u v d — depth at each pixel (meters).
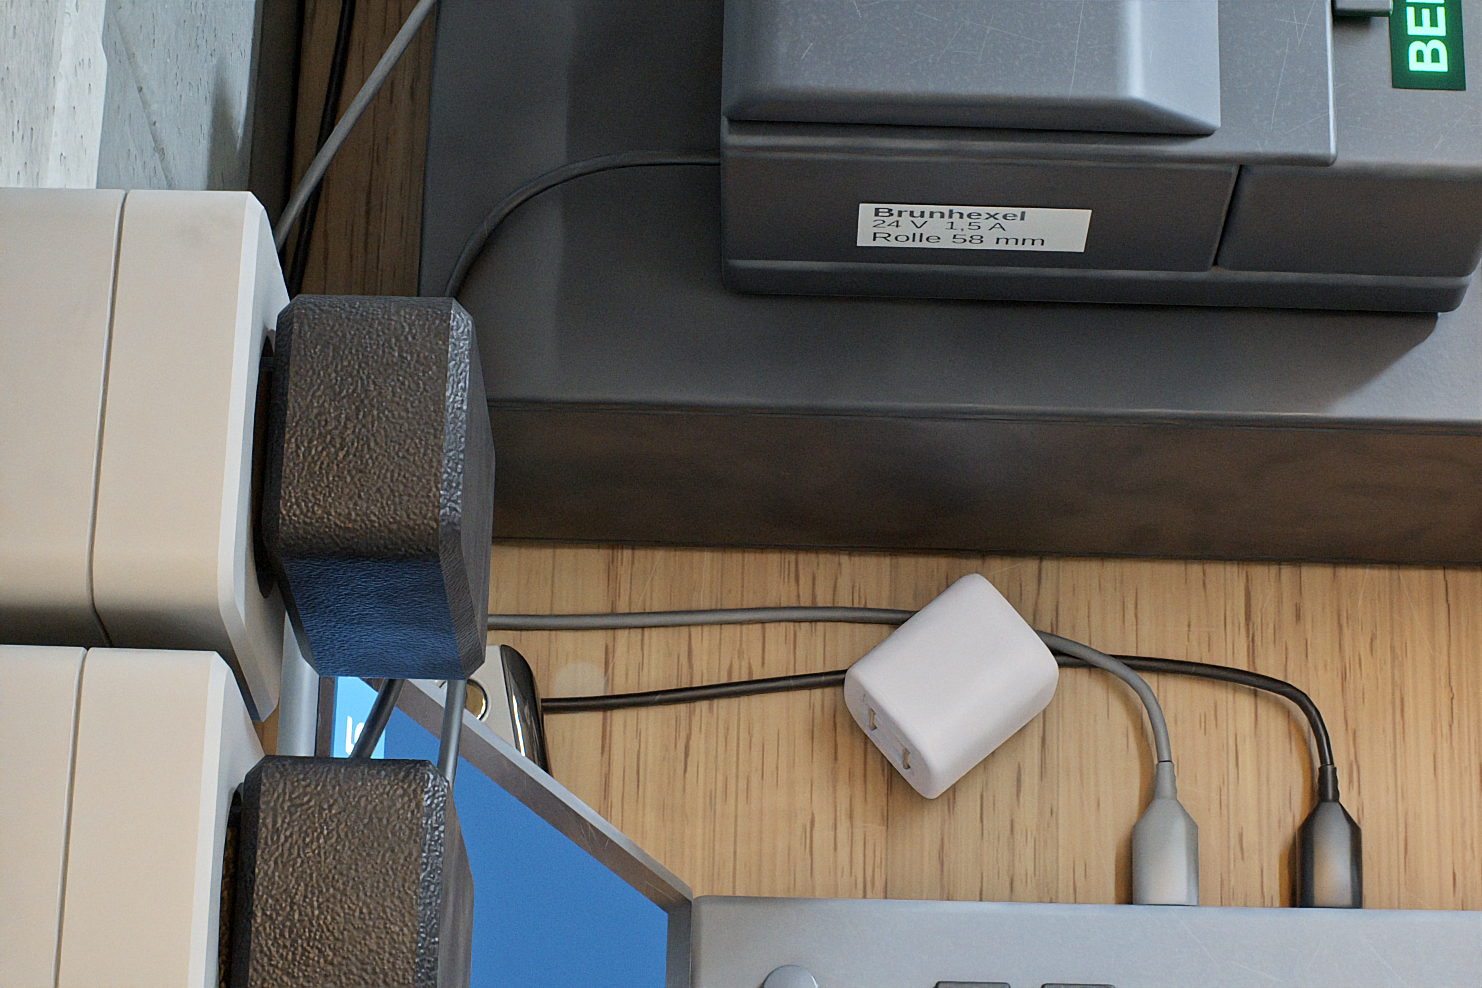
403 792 0.569
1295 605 0.982
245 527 0.584
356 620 0.613
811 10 0.818
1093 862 0.959
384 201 1.020
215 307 0.583
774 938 0.934
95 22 0.750
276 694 0.625
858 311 0.901
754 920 0.935
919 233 0.863
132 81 0.796
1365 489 0.931
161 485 0.573
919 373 0.896
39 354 0.581
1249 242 0.862
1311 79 0.829
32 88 0.679
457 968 0.599
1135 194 0.841
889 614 0.977
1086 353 0.897
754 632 0.979
